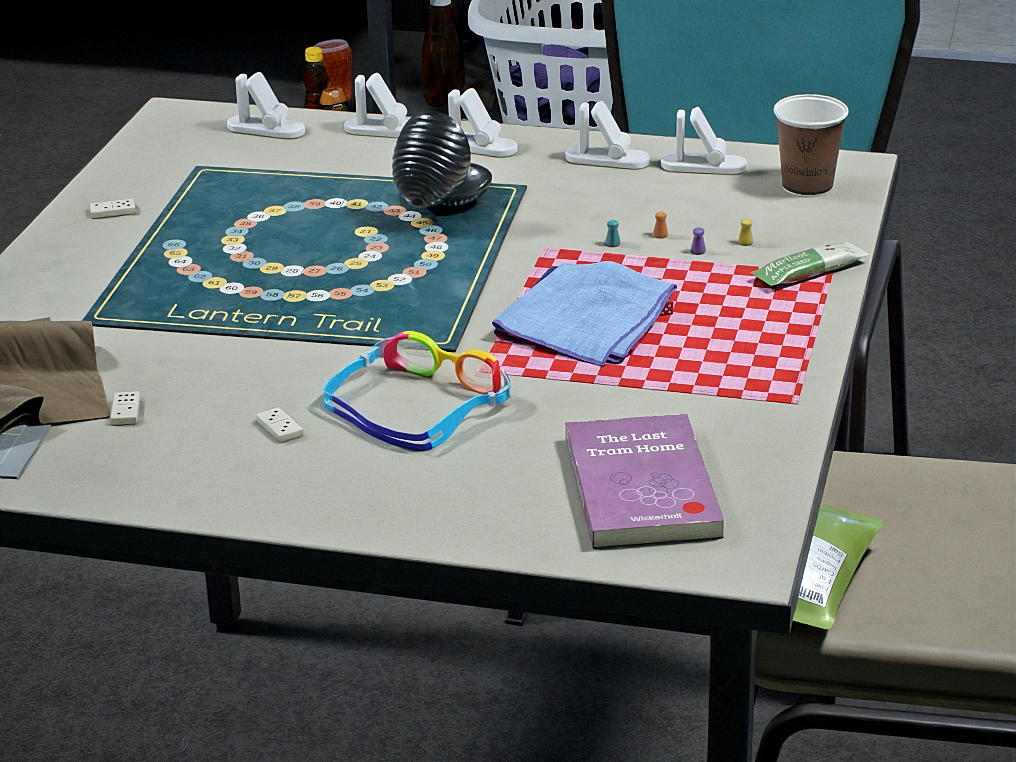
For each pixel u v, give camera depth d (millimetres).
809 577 2237
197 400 2159
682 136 2562
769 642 2232
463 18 4975
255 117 2715
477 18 4323
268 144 2670
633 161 2581
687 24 3098
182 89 4766
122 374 2205
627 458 2017
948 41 4897
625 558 1914
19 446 2089
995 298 3881
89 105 4704
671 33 3107
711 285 2334
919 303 3872
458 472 2037
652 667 3013
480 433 2095
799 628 2236
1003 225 4122
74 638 3098
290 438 2091
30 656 3065
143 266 2397
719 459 2046
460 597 1983
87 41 5018
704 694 2960
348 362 2215
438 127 2430
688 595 1870
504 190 2537
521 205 2510
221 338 2263
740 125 3119
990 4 5083
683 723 2909
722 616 1872
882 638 2219
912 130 4495
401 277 2361
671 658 3028
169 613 3144
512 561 1914
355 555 1932
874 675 2218
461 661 3034
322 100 4447
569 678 2996
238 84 2677
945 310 3848
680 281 2343
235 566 2027
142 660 3052
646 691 2968
